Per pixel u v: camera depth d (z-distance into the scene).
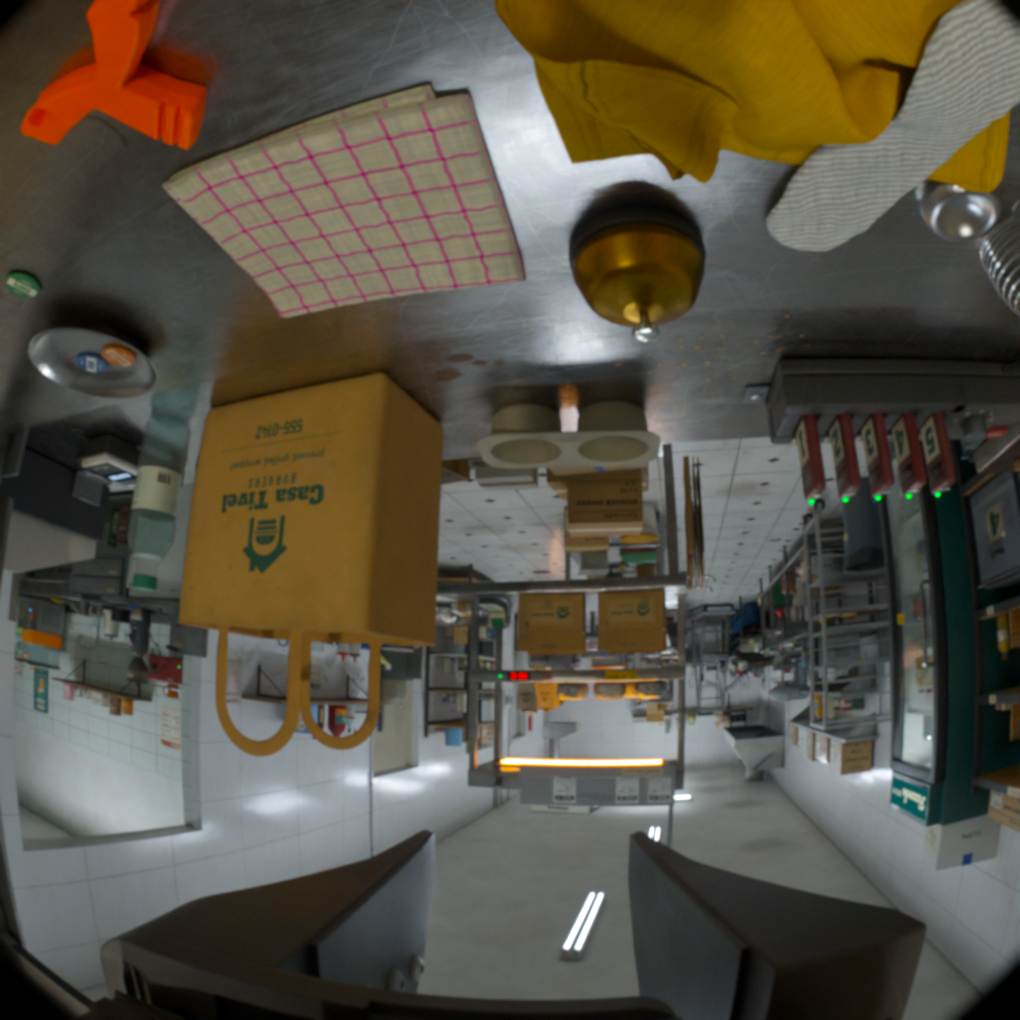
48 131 0.206
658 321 0.373
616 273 0.340
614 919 3.674
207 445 0.663
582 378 0.623
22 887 1.537
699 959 0.065
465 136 0.282
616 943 3.216
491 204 0.334
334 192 0.318
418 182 0.314
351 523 0.568
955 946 1.868
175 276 0.386
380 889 0.080
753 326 0.513
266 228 0.343
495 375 0.621
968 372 0.513
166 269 0.377
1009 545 1.611
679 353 0.567
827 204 0.306
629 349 0.565
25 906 1.504
